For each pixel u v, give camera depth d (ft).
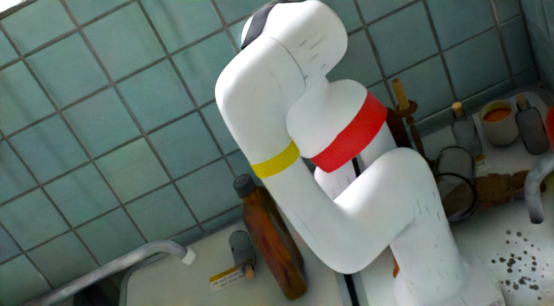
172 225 4.652
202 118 4.307
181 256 3.847
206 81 4.178
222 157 4.460
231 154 4.449
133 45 4.013
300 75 2.657
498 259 3.524
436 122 4.513
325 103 3.078
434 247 2.986
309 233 2.734
